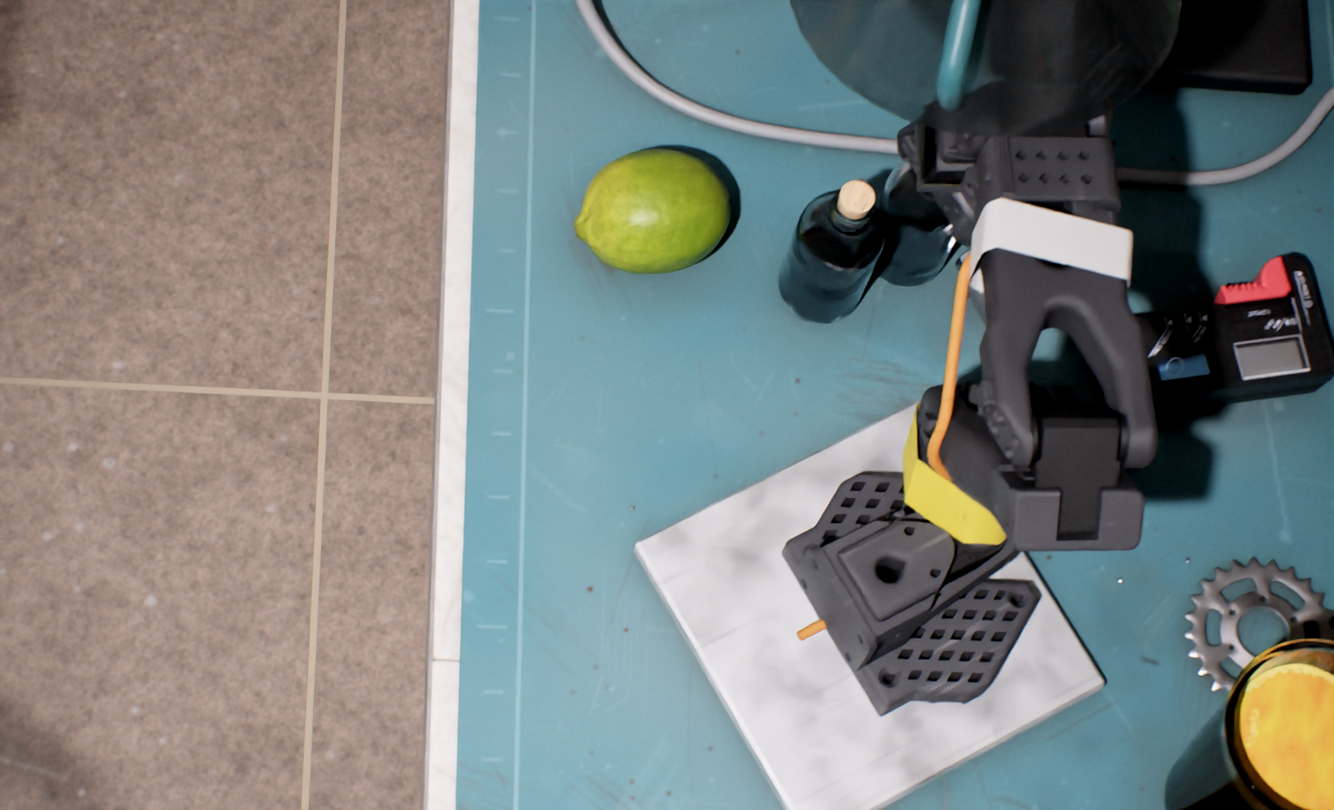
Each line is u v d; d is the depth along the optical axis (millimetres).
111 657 2130
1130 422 1136
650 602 1347
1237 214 1453
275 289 2244
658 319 1396
